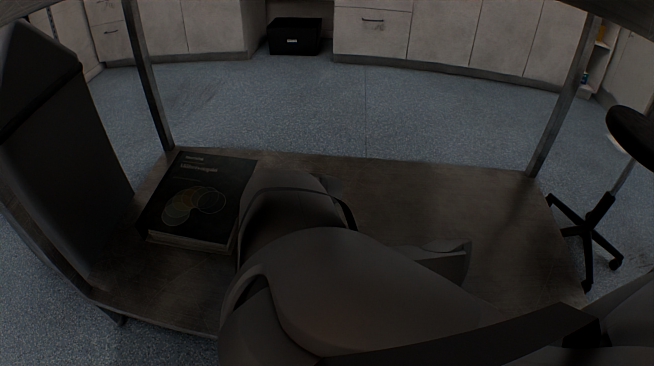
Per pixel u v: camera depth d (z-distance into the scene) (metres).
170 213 0.764
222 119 1.576
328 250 0.065
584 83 2.008
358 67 2.089
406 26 1.859
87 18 1.879
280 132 1.493
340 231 0.082
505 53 1.878
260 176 0.131
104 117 1.619
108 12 1.839
